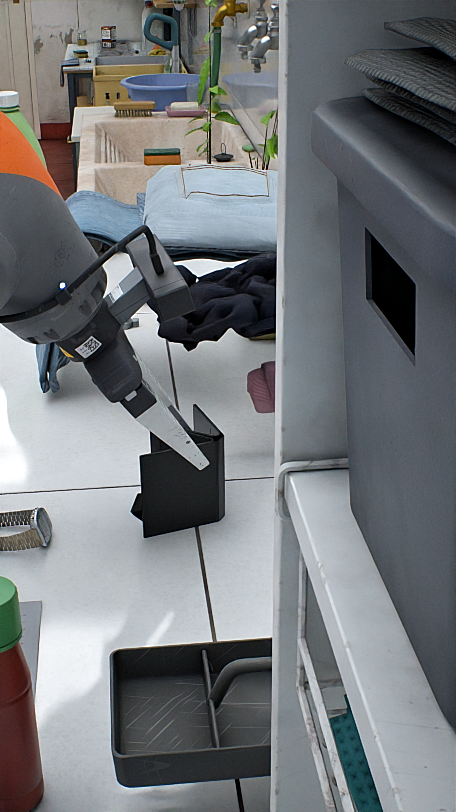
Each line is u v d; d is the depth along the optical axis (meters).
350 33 0.412
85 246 0.900
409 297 0.433
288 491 0.483
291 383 0.474
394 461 0.357
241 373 1.400
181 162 2.785
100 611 0.936
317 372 0.473
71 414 1.293
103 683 0.850
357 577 0.407
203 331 1.092
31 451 1.208
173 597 0.954
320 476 0.478
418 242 0.266
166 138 3.343
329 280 0.455
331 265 0.452
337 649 0.385
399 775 0.315
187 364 1.428
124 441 1.228
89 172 2.695
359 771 0.471
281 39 0.420
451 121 0.316
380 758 0.324
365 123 0.374
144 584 0.973
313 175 0.435
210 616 0.930
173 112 3.348
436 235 0.253
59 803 0.736
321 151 0.372
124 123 3.312
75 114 3.840
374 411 0.378
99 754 0.778
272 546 1.028
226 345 1.487
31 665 0.866
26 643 0.892
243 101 3.132
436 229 0.252
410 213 0.271
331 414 0.482
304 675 0.534
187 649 0.750
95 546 1.030
